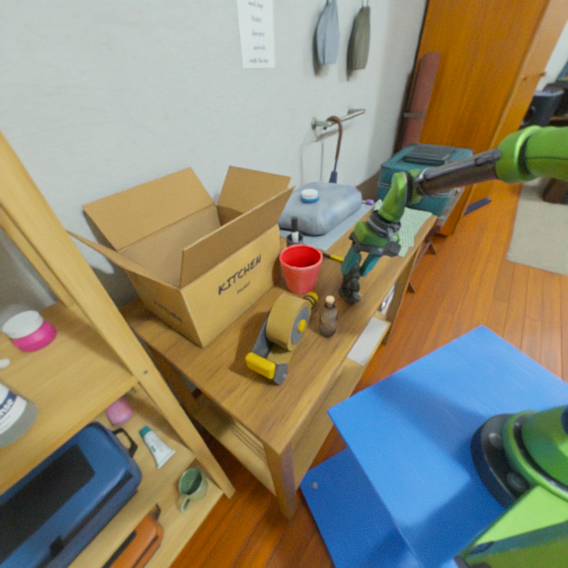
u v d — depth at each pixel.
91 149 0.549
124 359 0.398
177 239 0.690
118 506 0.574
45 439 0.358
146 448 0.676
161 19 0.564
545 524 0.354
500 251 2.045
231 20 0.684
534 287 1.725
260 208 0.489
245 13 0.706
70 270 0.299
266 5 0.747
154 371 0.454
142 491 0.607
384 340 1.430
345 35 1.078
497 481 0.429
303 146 1.121
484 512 0.432
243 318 0.644
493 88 1.565
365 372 1.331
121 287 0.707
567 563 0.209
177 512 0.859
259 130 0.894
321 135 1.198
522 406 0.555
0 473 0.330
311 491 0.968
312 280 0.667
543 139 0.291
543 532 0.238
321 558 0.846
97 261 0.636
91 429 0.623
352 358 1.189
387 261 0.787
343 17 1.028
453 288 1.760
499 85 1.544
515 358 0.640
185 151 0.712
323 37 0.915
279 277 0.742
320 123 1.096
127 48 0.536
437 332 1.494
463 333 1.479
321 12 0.926
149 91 0.594
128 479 0.564
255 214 0.492
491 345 0.672
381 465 0.490
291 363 0.541
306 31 0.902
